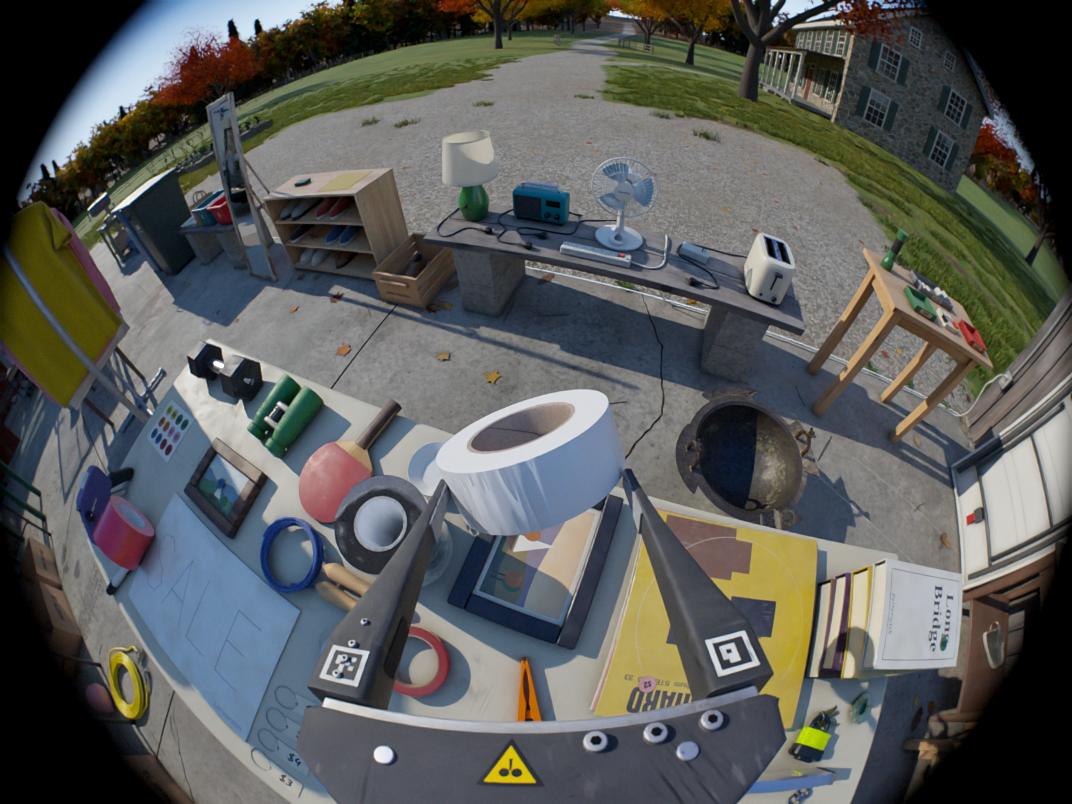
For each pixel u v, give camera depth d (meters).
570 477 0.174
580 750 0.062
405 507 0.440
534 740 0.066
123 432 1.477
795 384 1.594
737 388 1.318
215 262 2.582
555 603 0.471
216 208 1.910
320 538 0.522
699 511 0.553
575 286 2.008
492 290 1.729
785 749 0.296
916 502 1.152
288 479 0.593
